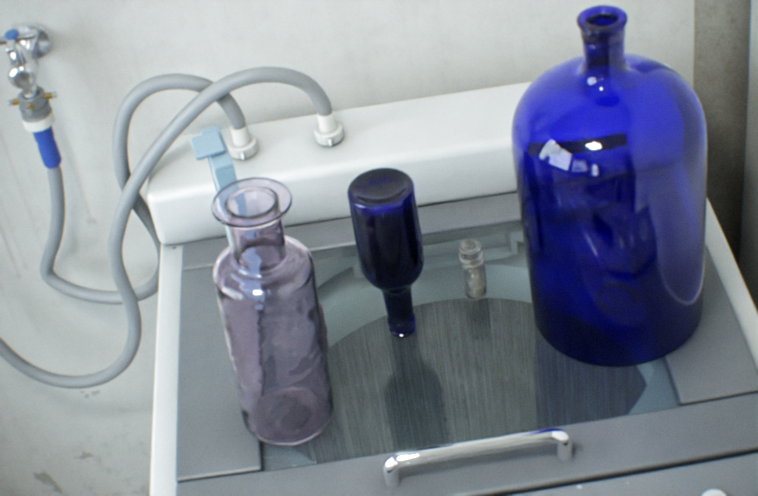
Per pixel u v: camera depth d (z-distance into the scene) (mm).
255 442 1305
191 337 1428
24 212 1763
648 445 1245
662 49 1698
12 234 1784
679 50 1702
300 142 1576
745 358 1312
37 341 1911
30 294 1854
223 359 1397
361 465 1268
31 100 1554
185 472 1285
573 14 1654
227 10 1603
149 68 1643
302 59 1658
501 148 1538
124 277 1653
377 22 1635
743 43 1702
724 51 1707
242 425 1324
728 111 1769
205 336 1427
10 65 1540
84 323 1898
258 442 1305
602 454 1243
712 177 1838
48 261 1744
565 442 1227
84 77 1641
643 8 1657
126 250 1821
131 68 1641
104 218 1783
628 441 1251
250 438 1310
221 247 1536
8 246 1796
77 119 1679
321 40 1643
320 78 1678
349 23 1632
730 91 1749
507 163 1551
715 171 1832
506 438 1224
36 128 1575
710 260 1426
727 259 1459
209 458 1295
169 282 1537
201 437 1317
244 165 1554
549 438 1222
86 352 1933
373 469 1263
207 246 1540
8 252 1803
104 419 2025
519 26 1658
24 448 2050
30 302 1863
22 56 1522
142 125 1696
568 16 1655
